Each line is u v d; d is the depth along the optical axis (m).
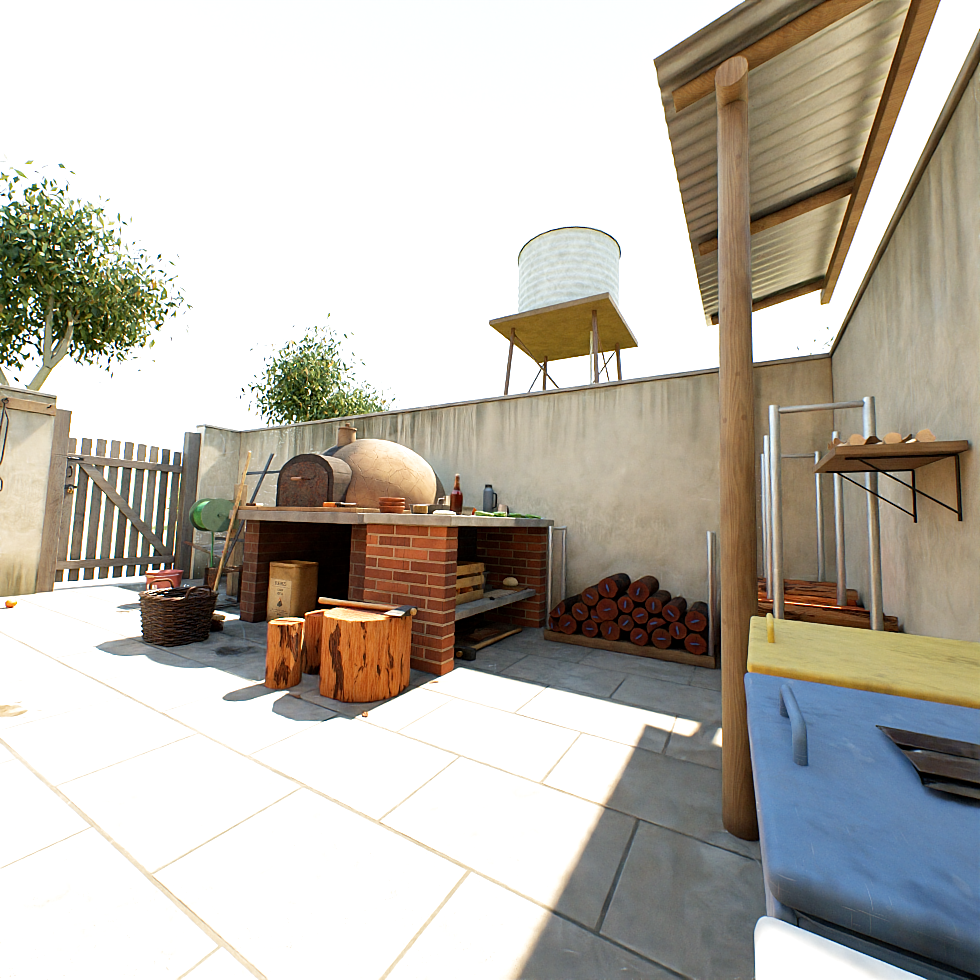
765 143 1.725
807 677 0.580
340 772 1.426
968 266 1.060
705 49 1.357
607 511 3.365
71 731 1.637
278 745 1.581
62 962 0.805
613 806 1.294
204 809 1.230
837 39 1.379
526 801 1.307
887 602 1.714
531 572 3.475
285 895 0.960
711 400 3.063
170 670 2.291
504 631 3.313
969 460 1.073
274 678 2.092
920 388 1.362
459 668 2.457
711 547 2.646
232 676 2.234
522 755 1.562
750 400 1.265
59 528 4.399
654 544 3.175
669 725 1.830
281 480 3.267
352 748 1.577
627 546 3.269
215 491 5.641
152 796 1.279
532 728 1.769
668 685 2.291
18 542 4.110
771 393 2.886
